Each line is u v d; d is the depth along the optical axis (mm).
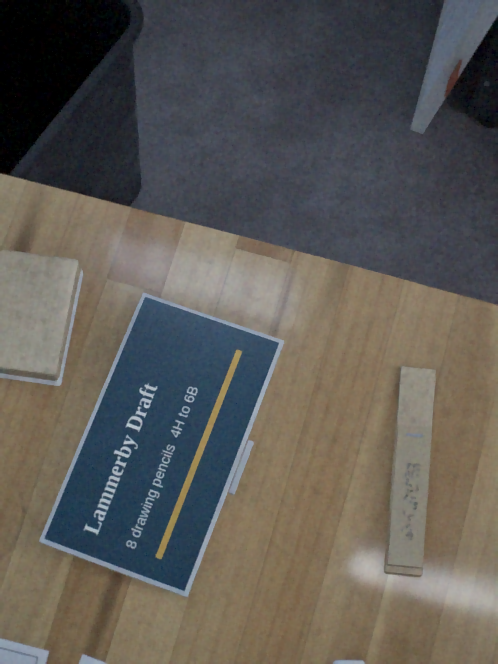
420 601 847
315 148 2043
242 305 917
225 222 1998
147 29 2117
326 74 2089
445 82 1886
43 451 880
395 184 2022
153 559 840
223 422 871
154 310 898
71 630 839
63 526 847
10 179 950
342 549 858
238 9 2131
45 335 879
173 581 835
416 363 903
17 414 889
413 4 2138
